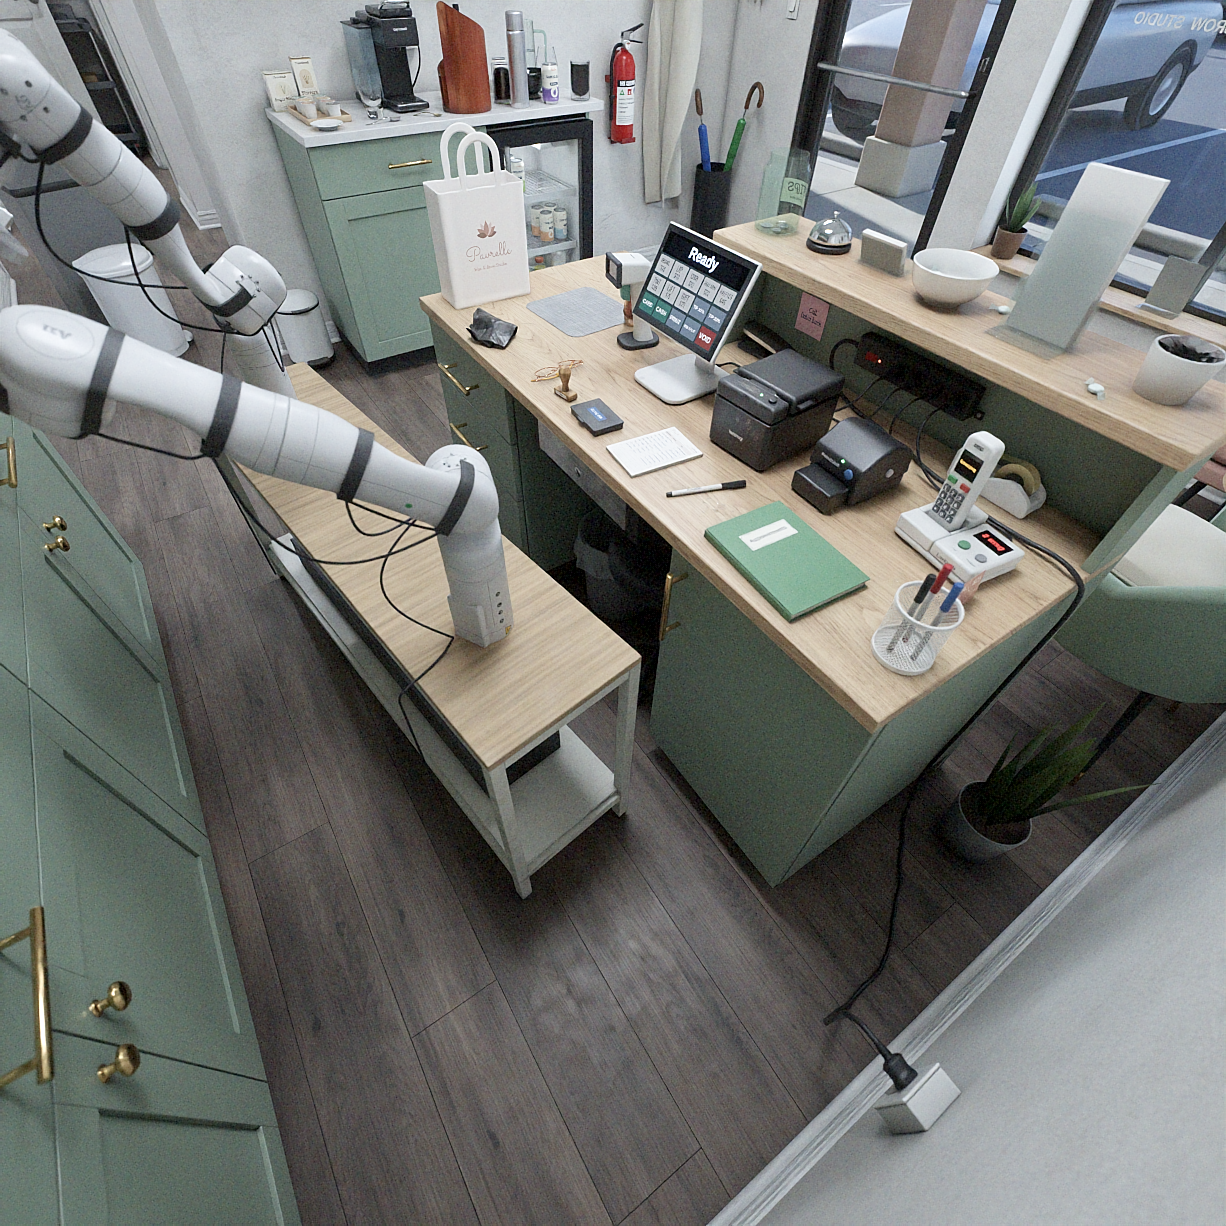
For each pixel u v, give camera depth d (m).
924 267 0.993
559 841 1.310
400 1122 1.107
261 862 1.402
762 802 1.169
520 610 1.086
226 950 1.158
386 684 1.545
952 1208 0.548
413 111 2.388
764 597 0.920
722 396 1.109
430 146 2.349
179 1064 0.835
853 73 2.787
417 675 0.992
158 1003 0.872
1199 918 0.695
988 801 1.328
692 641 1.144
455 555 0.892
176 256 0.830
